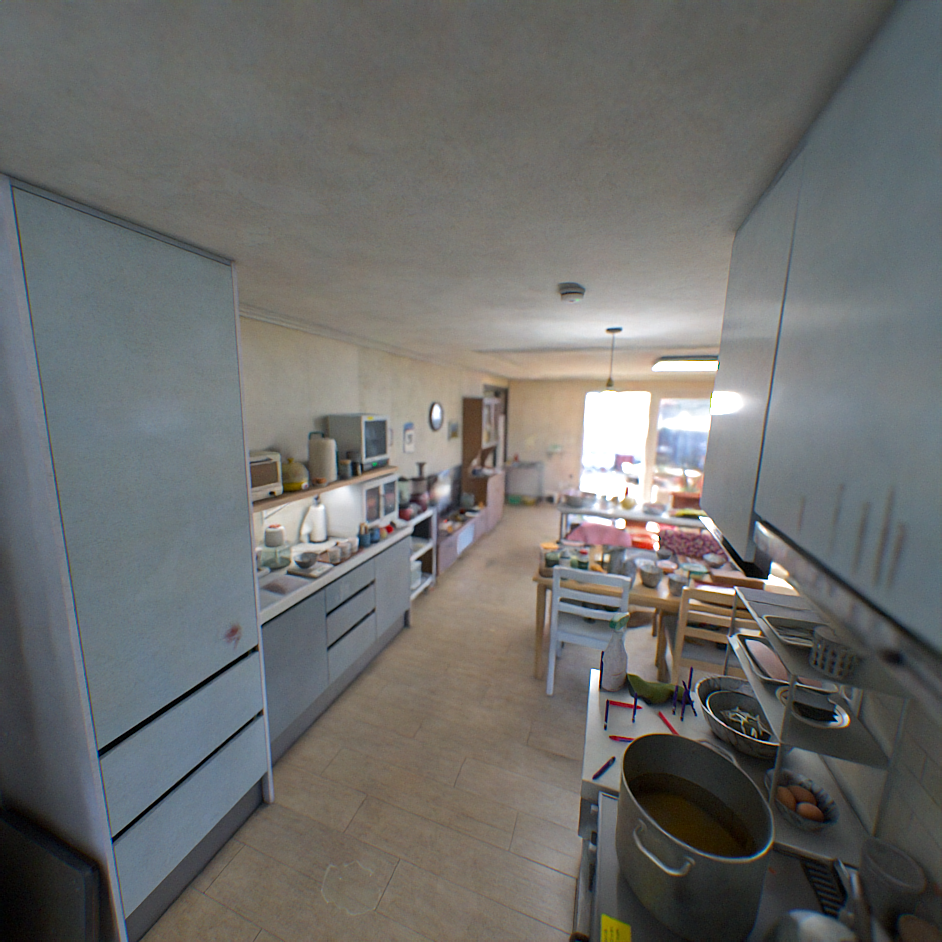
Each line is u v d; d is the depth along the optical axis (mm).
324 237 1209
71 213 1002
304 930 1373
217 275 1376
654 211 1004
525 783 1929
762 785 1009
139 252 1149
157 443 1235
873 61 506
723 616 2236
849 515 482
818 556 544
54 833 1284
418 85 621
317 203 1001
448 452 4996
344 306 2086
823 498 543
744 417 897
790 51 547
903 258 424
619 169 830
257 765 1712
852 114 546
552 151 776
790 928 622
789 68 574
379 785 1903
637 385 6798
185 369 1299
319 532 2666
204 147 786
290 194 960
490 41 543
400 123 707
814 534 559
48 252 967
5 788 1362
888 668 401
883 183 467
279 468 2014
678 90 619
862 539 454
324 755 2058
